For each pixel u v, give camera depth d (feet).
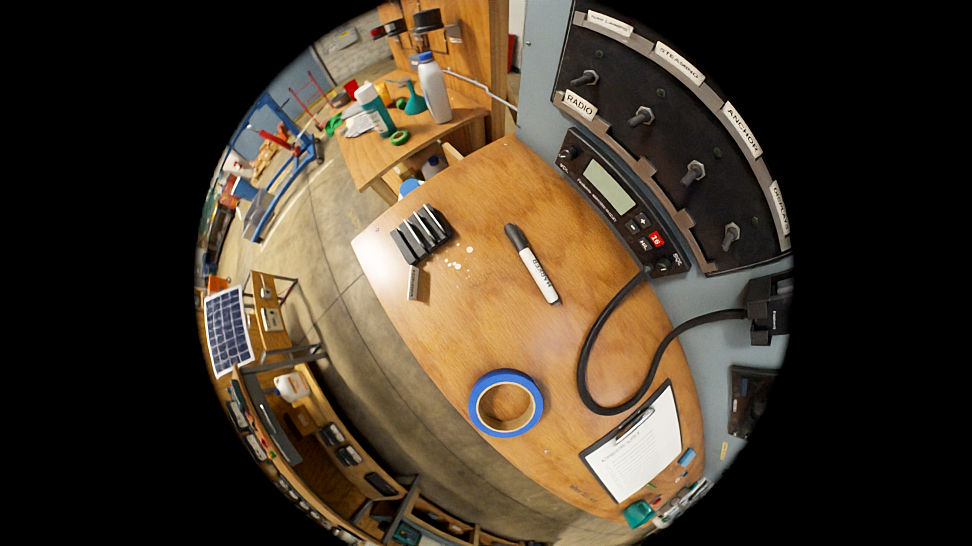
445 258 0.871
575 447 0.723
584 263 0.862
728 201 0.245
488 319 0.829
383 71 5.863
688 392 0.733
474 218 0.899
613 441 0.705
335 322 3.778
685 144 0.282
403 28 0.606
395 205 0.918
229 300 1.446
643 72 0.201
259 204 3.408
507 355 0.805
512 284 0.850
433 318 0.831
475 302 0.840
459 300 0.842
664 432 0.685
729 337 0.406
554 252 0.871
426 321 0.829
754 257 0.207
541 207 0.906
